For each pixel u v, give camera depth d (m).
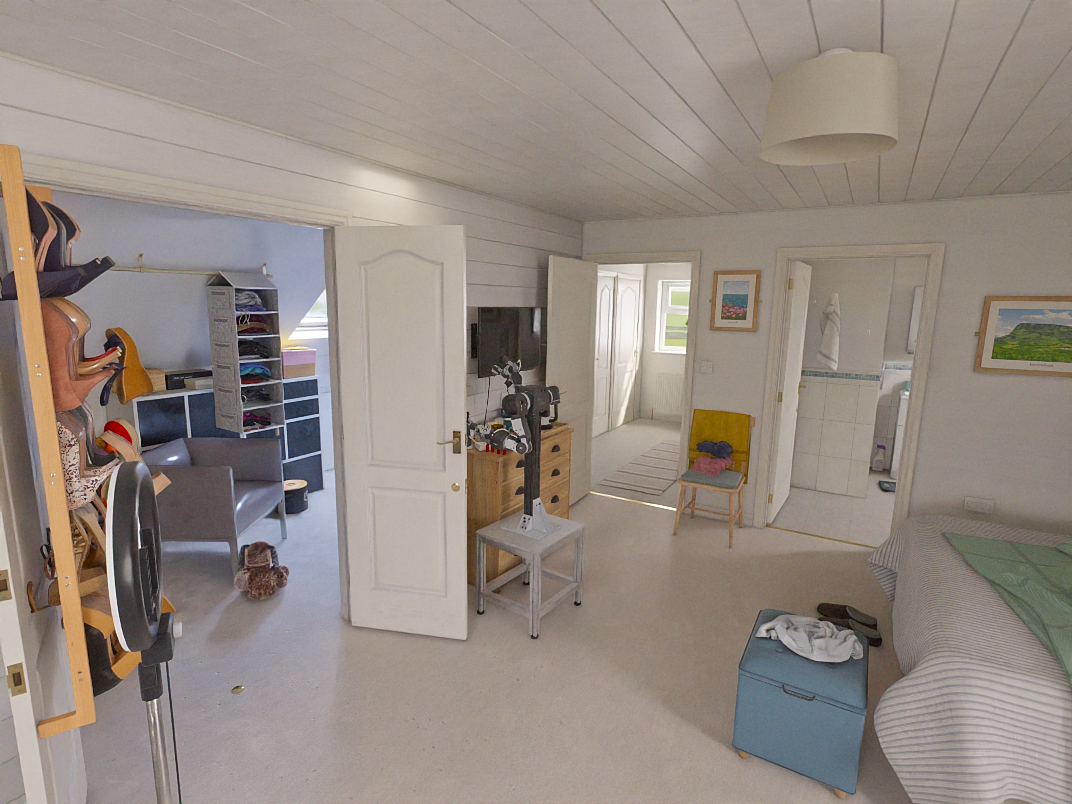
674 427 7.739
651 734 2.209
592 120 2.076
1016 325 3.328
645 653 2.721
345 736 2.174
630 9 1.289
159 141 1.932
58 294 1.377
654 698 2.411
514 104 1.922
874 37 1.404
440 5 1.285
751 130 2.164
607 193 3.448
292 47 1.513
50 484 1.269
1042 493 3.384
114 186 1.820
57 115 1.688
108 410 3.819
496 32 1.410
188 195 2.011
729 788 1.968
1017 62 1.533
